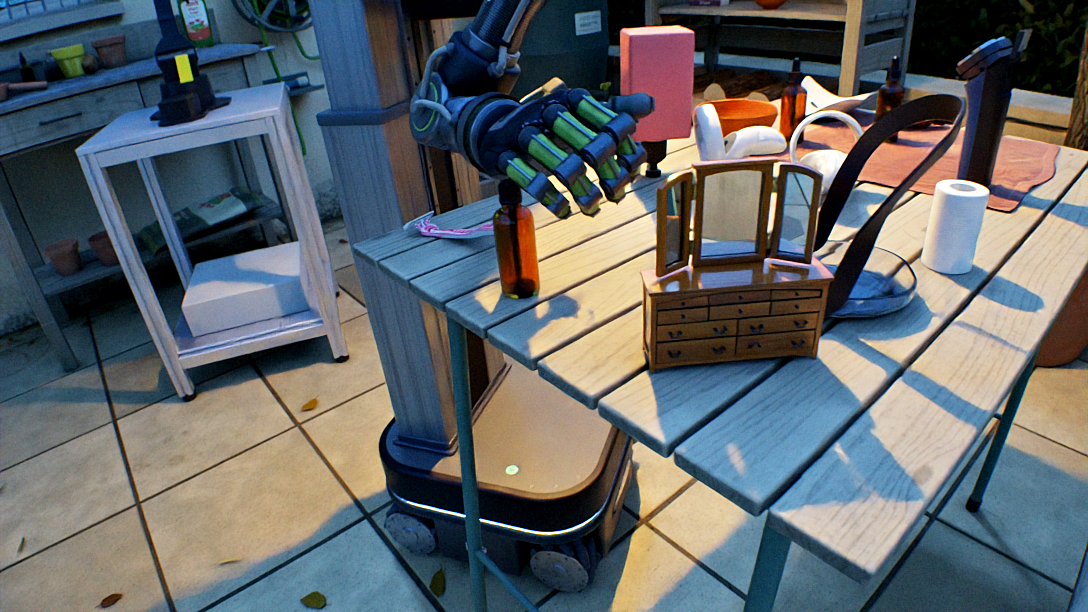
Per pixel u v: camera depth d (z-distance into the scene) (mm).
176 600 1124
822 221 552
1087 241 569
